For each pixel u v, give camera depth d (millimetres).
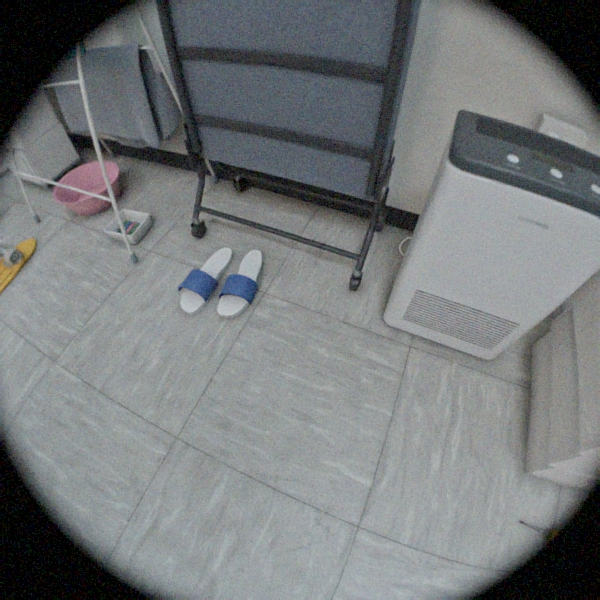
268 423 694
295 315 861
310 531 570
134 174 1260
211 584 506
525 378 756
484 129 469
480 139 448
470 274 579
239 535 562
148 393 726
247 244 1018
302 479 627
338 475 633
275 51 568
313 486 620
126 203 1145
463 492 608
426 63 651
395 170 909
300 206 1134
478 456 650
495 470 631
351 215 1108
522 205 430
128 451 646
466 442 669
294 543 557
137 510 577
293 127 694
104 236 1040
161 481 615
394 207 1016
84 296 890
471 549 540
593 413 441
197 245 1014
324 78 578
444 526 570
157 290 906
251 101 679
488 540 548
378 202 733
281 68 593
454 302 658
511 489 605
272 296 898
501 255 515
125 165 1305
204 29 574
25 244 1008
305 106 642
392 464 645
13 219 1112
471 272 574
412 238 726
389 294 907
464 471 633
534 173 400
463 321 696
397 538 561
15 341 792
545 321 856
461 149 426
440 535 561
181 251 998
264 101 668
